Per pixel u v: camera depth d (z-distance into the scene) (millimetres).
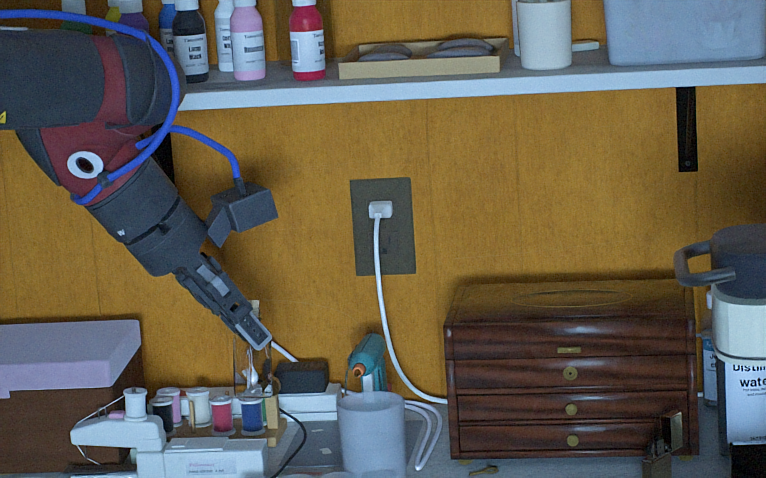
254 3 2181
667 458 2054
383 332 2390
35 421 2213
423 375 2397
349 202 2359
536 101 2310
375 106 2330
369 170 2348
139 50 1867
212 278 2019
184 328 2414
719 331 1576
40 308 2427
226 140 2357
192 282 2053
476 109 2319
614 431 2127
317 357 2406
